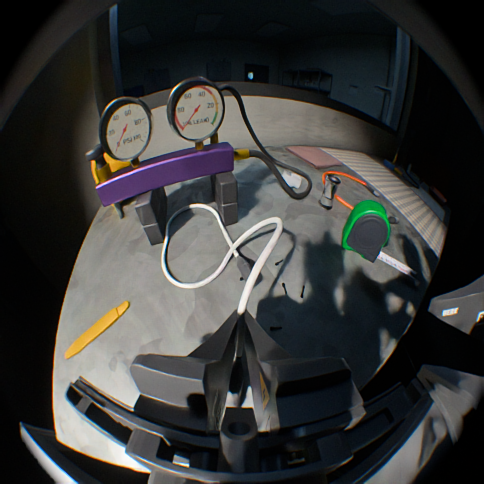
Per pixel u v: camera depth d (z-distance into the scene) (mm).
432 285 1003
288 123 480
